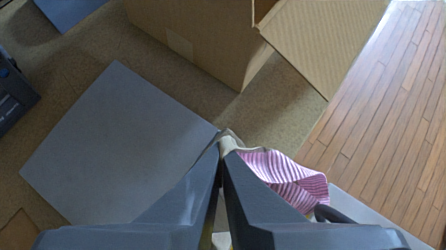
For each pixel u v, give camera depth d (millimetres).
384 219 378
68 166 321
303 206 143
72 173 318
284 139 404
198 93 415
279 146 400
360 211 378
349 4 344
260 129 406
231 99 417
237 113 410
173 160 338
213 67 404
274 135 405
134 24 443
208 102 412
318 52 311
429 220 1194
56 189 309
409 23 1612
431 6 1708
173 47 427
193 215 74
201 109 407
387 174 1253
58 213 336
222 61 376
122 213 310
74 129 337
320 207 114
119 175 325
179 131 351
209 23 323
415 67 1492
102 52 422
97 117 346
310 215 380
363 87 1400
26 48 412
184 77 421
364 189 1217
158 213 74
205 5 299
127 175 326
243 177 95
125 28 442
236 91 422
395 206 1204
